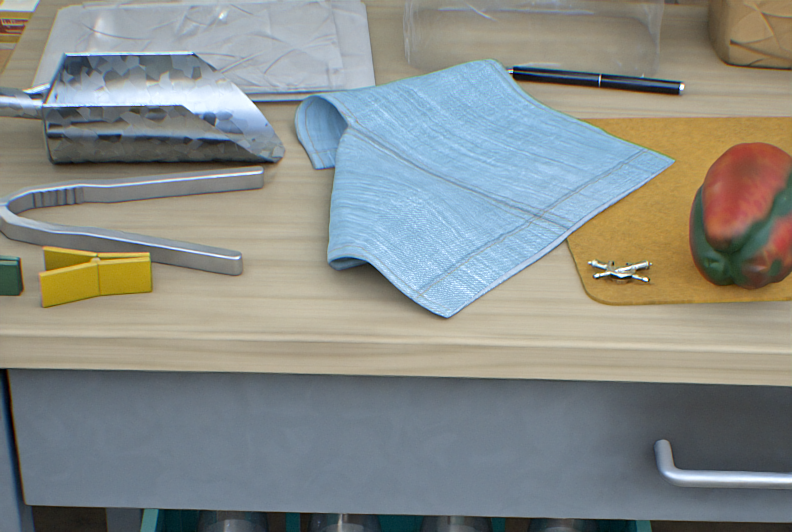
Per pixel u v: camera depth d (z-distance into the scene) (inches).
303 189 44.06
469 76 47.83
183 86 46.44
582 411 41.25
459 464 42.14
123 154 44.03
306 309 39.43
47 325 38.63
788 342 38.97
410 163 44.32
